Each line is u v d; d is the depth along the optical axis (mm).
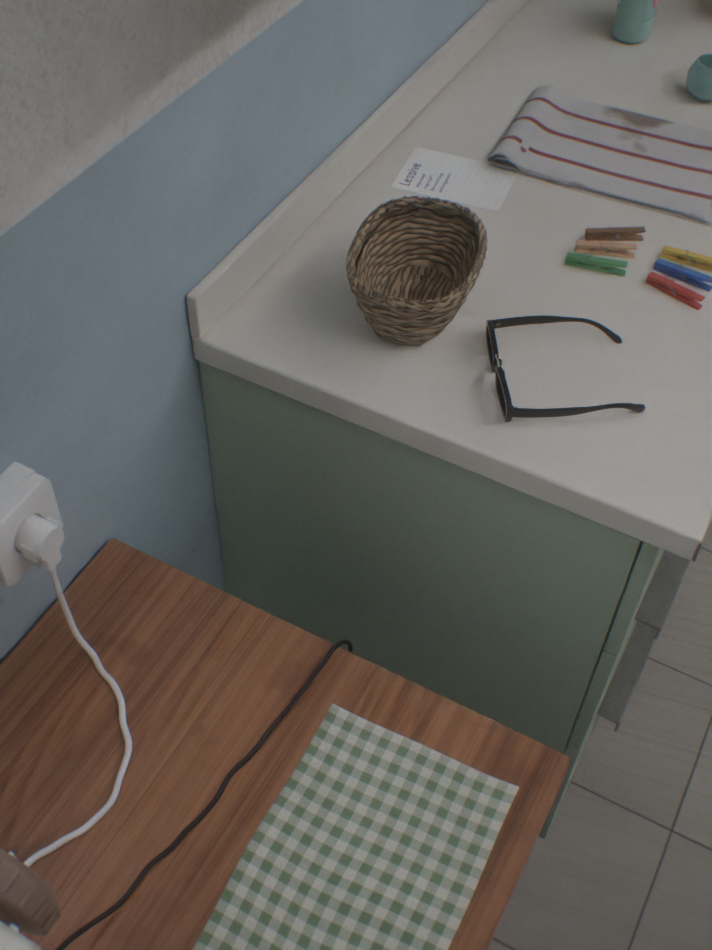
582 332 1229
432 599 1346
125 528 1248
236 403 1270
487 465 1110
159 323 1143
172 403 1236
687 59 1662
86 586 1162
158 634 1124
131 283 1065
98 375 1075
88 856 967
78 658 1103
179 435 1282
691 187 1416
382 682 1092
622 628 1204
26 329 943
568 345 1214
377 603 1416
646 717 1908
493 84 1596
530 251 1327
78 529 1153
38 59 829
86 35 868
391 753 1040
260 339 1209
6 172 845
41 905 696
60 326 987
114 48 905
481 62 1639
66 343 1005
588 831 1766
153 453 1240
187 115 1041
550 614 1247
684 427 1132
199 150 1084
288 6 1132
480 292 1272
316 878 958
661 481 1081
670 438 1121
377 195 1399
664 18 1752
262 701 1075
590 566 1154
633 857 1739
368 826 991
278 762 1032
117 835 980
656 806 1798
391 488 1233
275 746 1043
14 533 972
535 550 1181
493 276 1293
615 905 1687
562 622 1246
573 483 1077
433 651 1429
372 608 1431
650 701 1930
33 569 1103
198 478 1374
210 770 1025
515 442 1112
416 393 1157
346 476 1260
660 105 1567
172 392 1226
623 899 1693
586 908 1683
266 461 1320
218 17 1025
